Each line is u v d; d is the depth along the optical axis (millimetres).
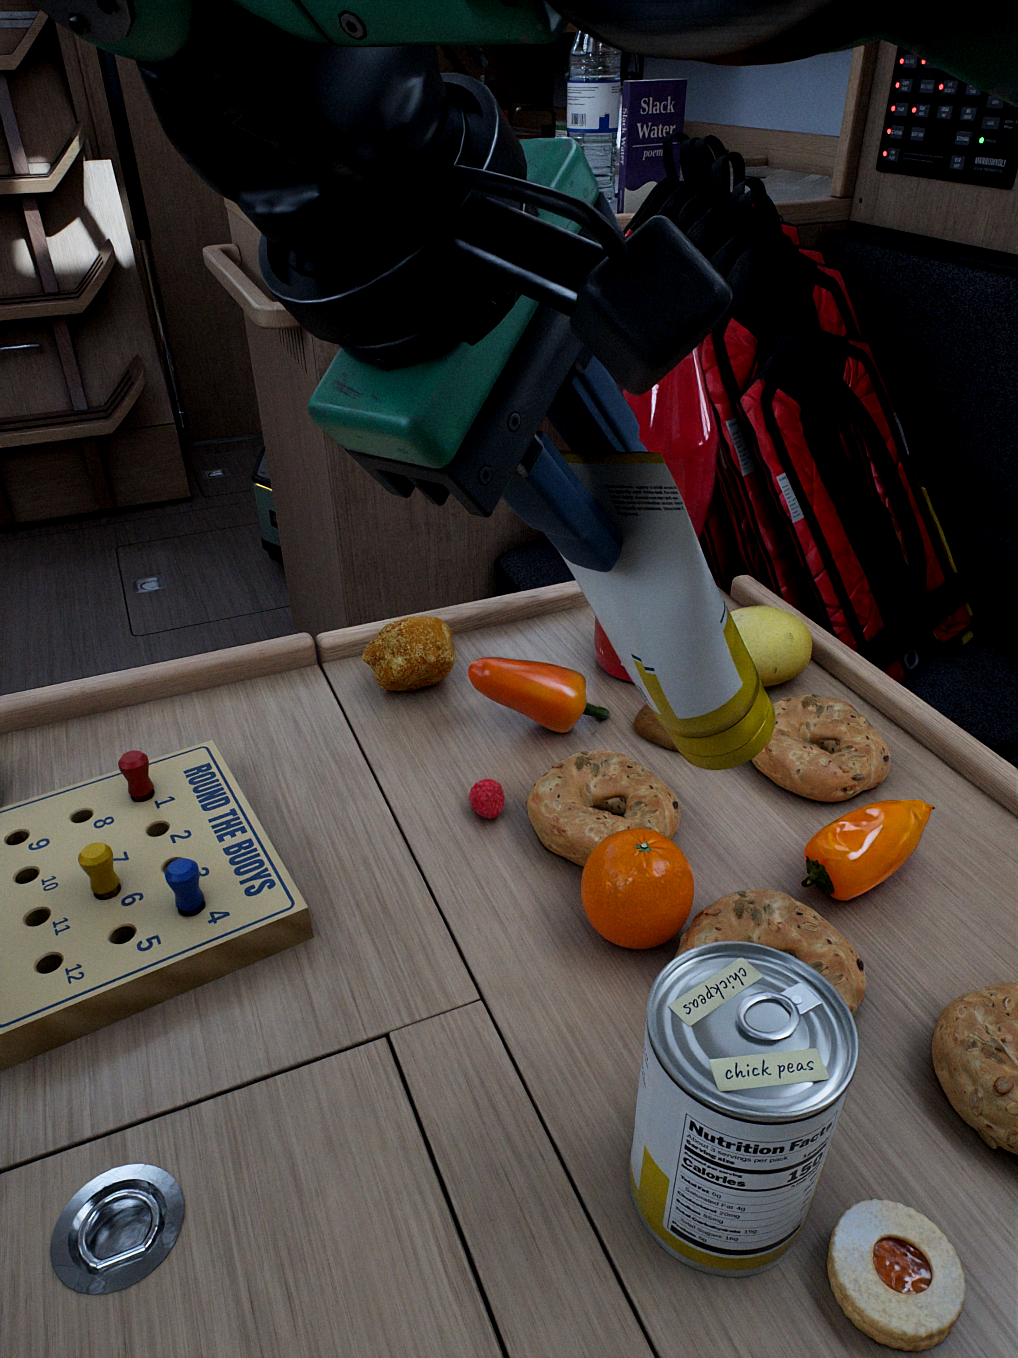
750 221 1153
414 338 192
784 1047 342
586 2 95
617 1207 400
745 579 831
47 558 2542
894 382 1391
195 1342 360
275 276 193
